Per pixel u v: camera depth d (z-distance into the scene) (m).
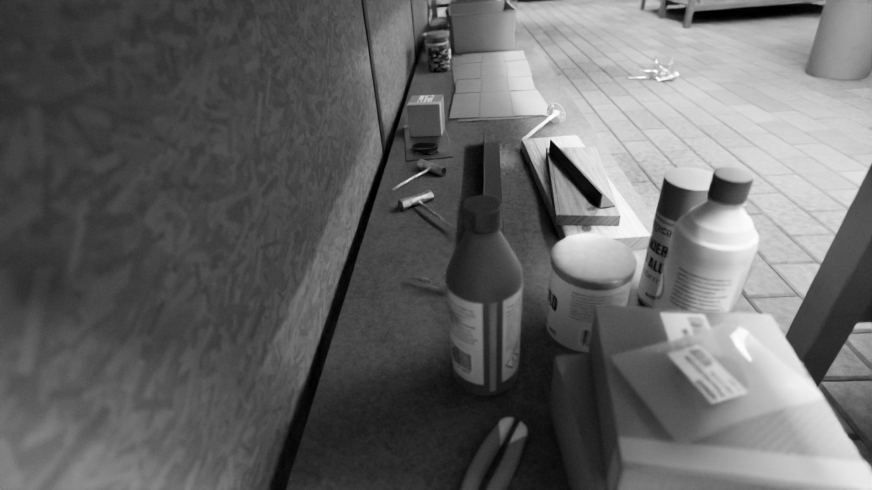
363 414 0.548
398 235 0.873
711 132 1.556
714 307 0.508
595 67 2.364
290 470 0.563
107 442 0.284
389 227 0.900
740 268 0.480
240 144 0.469
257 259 0.498
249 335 0.473
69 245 0.262
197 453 0.376
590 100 1.930
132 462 0.304
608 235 0.768
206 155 0.406
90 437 0.272
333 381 0.594
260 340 0.498
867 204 0.510
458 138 1.258
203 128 0.403
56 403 0.251
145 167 0.328
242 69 0.478
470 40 2.101
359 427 0.534
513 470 0.462
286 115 0.593
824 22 1.876
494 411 0.537
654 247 0.615
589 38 2.964
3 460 0.222
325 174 0.750
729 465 0.314
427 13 3.172
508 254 0.471
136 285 0.314
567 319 0.575
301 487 0.479
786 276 0.924
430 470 0.484
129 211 0.310
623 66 2.341
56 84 0.258
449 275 0.489
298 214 0.624
